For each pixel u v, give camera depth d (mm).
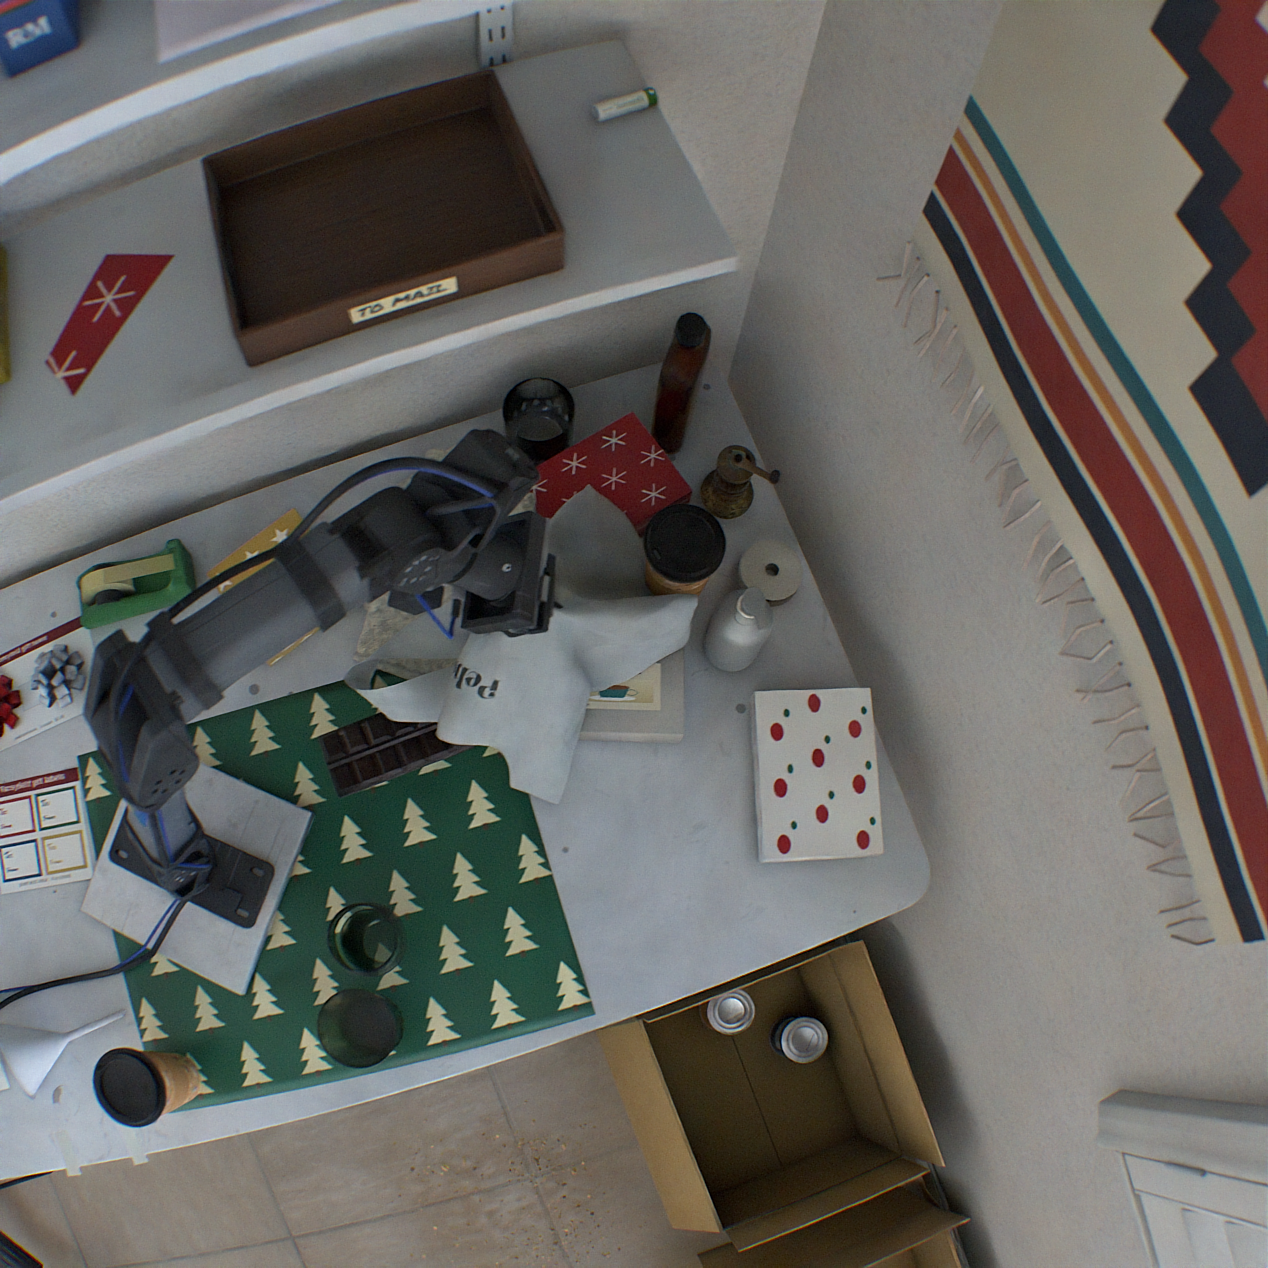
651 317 1282
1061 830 959
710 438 1320
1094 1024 980
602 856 1171
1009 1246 1389
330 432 1261
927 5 703
